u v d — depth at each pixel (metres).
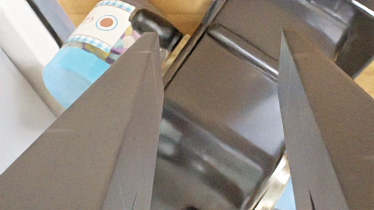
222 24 0.285
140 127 0.073
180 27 0.387
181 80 0.270
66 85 0.370
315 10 0.301
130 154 0.069
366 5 0.289
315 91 0.070
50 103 0.543
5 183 0.060
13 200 0.059
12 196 0.059
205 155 0.262
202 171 0.262
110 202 0.061
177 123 0.263
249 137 0.267
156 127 0.083
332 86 0.070
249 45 0.281
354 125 0.065
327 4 0.297
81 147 0.064
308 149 0.071
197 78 0.272
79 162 0.062
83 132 0.066
